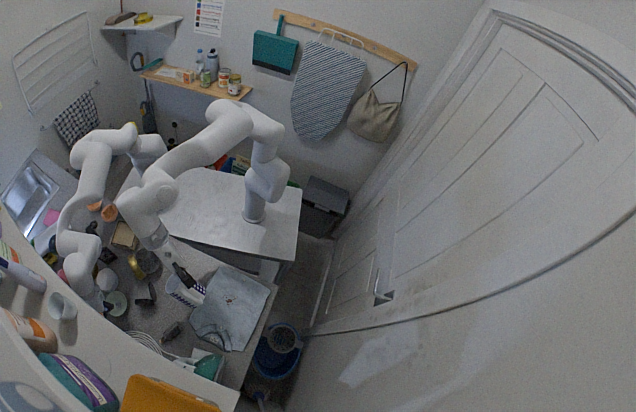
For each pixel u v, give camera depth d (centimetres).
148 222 45.5
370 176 164.7
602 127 17.0
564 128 28.1
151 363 33.4
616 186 11.9
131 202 41.1
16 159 65.2
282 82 128.8
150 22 90.4
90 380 22.8
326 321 142.2
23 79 48.5
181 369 34.9
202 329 71.8
